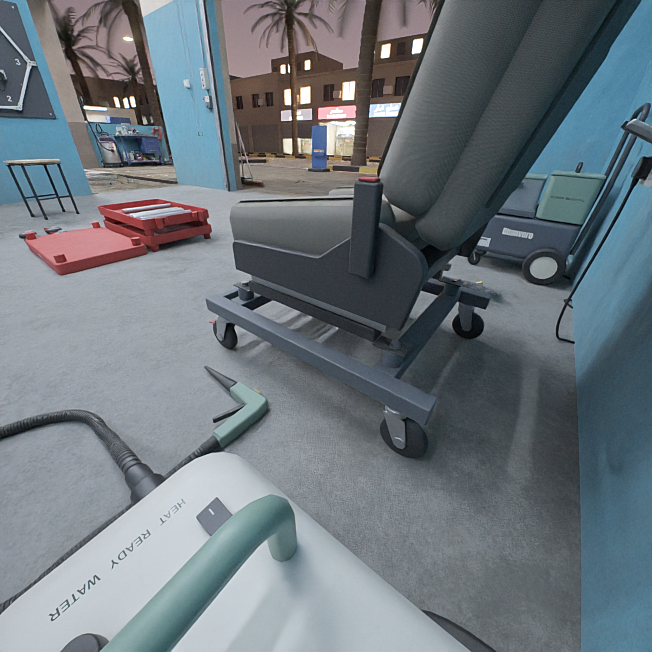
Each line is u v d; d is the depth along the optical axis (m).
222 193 3.780
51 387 0.707
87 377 0.743
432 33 0.322
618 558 0.350
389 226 0.456
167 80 3.824
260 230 0.596
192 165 4.285
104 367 0.779
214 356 0.835
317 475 0.537
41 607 0.187
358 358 0.845
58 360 0.798
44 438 0.582
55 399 0.674
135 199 3.269
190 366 0.794
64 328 0.939
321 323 1.008
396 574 0.409
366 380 0.528
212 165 4.004
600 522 0.418
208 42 3.089
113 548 0.220
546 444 0.603
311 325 0.995
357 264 0.439
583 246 1.424
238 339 0.912
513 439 0.614
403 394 0.496
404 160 0.372
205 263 1.494
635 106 1.407
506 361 0.848
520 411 0.682
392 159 0.385
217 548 0.146
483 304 0.852
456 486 0.524
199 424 0.629
